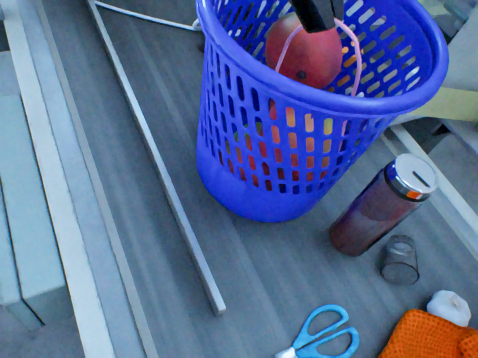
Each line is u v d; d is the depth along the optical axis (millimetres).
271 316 472
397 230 581
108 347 423
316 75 445
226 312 465
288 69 445
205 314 459
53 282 456
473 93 614
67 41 672
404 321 476
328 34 444
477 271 567
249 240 524
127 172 547
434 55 395
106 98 616
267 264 510
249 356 442
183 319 451
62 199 510
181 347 434
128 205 519
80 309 439
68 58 650
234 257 506
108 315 443
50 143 554
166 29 742
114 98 620
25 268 458
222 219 534
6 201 500
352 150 408
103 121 590
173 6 788
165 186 513
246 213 531
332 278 516
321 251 536
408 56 445
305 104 321
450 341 489
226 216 538
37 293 446
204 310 461
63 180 526
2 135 554
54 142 557
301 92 315
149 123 605
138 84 647
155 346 429
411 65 437
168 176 519
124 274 467
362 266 535
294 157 434
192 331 445
